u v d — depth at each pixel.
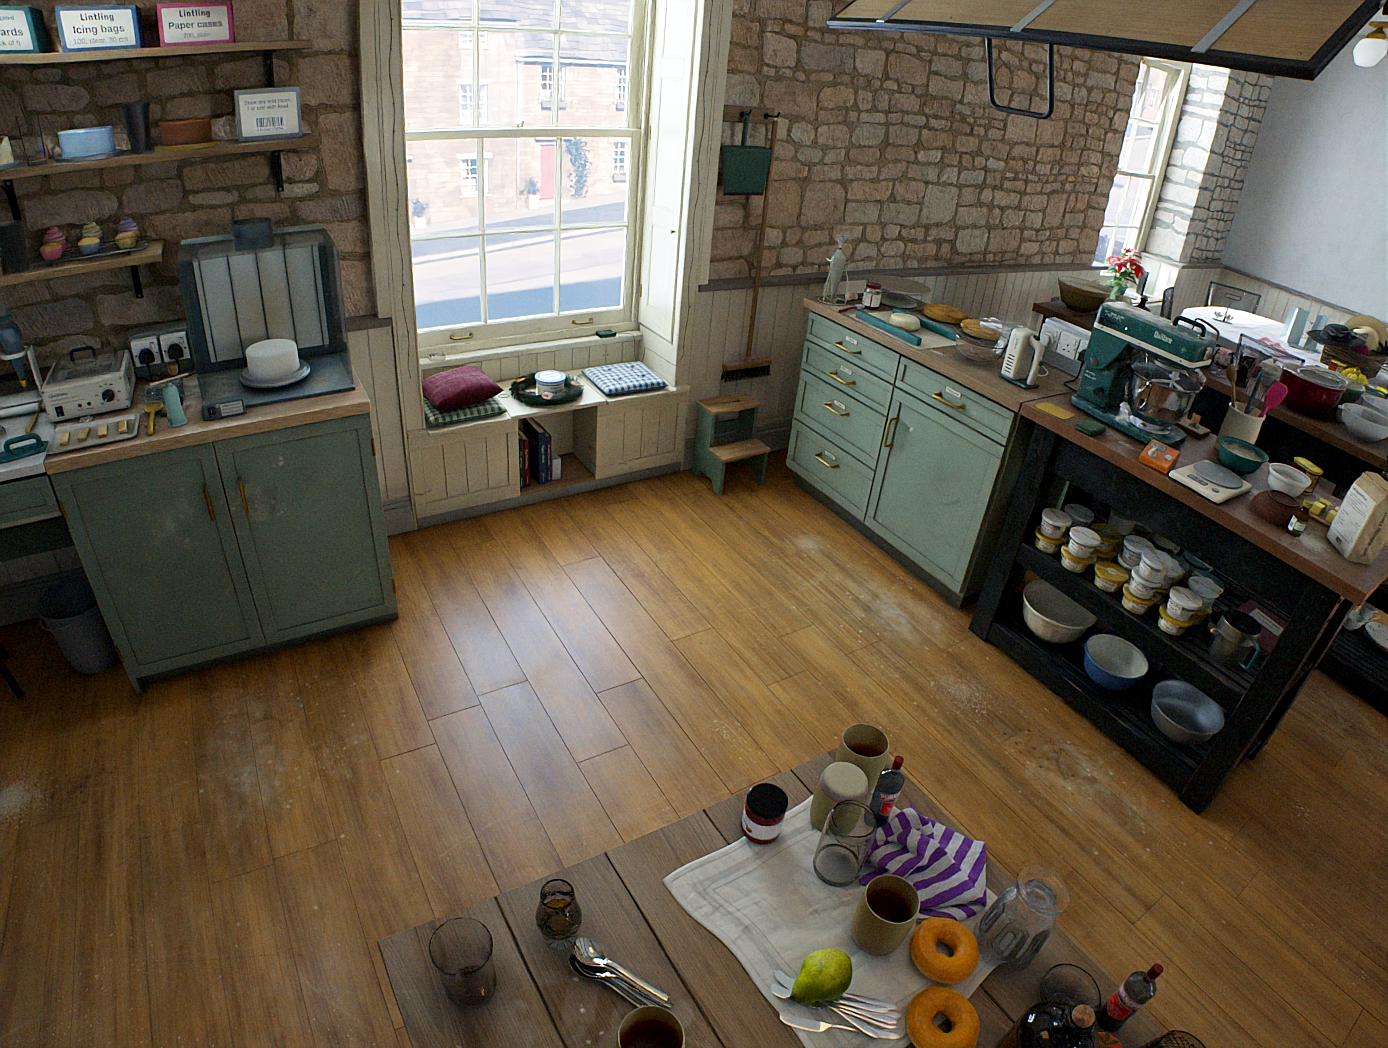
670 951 1.007
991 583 2.793
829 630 2.887
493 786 2.164
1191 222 5.471
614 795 2.175
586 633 2.776
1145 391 2.227
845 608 3.009
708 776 2.260
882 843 1.173
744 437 3.846
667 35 3.006
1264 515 1.908
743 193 3.222
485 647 2.668
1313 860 2.002
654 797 2.180
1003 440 2.606
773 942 1.026
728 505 3.619
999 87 3.789
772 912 1.068
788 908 1.075
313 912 1.755
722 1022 0.922
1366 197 4.857
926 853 1.122
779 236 3.560
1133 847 2.071
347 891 1.820
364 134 2.398
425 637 2.684
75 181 2.039
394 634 2.682
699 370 3.645
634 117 3.315
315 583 2.444
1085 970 0.986
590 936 1.017
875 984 0.974
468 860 1.945
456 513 3.322
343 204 2.534
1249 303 5.851
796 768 1.309
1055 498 2.978
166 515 2.073
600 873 1.107
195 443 2.011
